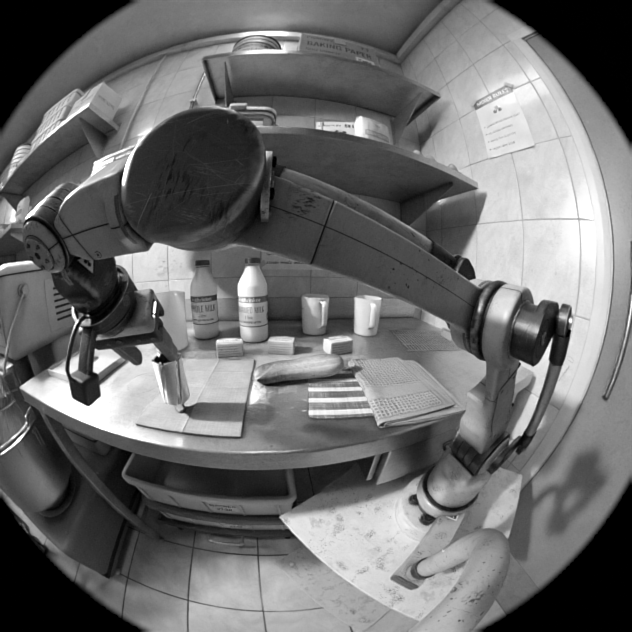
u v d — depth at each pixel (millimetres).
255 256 765
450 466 187
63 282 60
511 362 99
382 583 99
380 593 80
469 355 468
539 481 192
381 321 830
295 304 811
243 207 52
